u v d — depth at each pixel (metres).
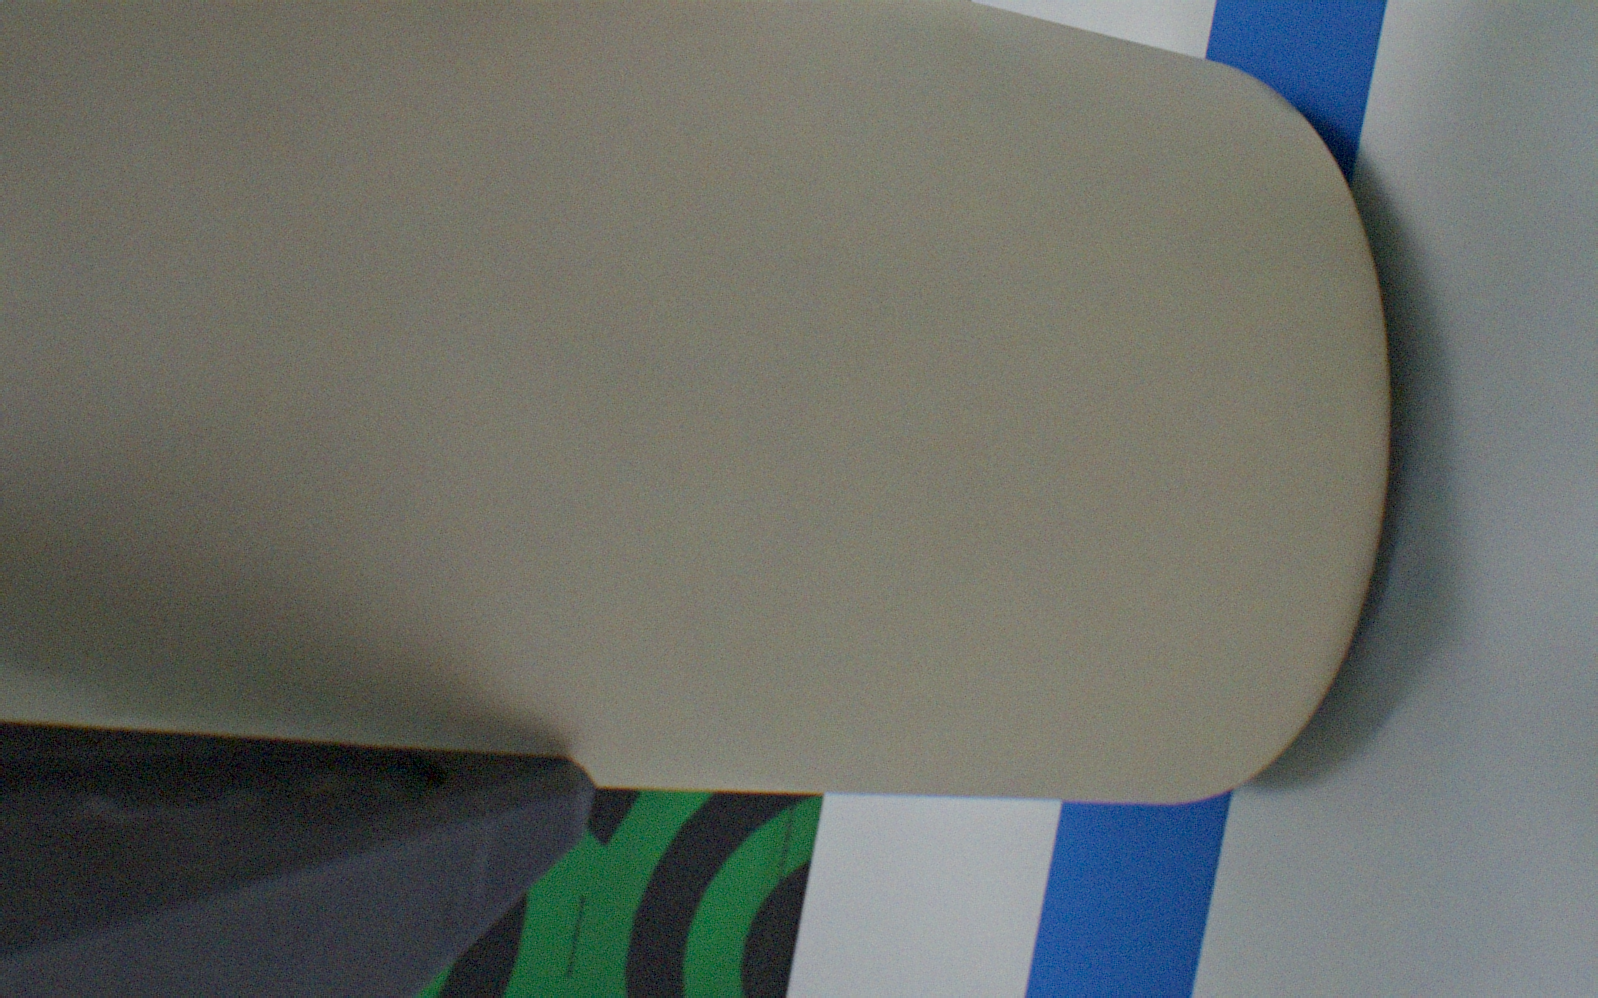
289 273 0.077
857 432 0.083
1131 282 0.090
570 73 0.087
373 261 0.078
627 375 0.080
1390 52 0.108
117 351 0.074
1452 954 0.082
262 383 0.076
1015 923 0.154
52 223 0.075
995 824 0.166
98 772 0.070
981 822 0.171
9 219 0.074
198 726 0.082
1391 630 0.094
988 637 0.086
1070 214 0.091
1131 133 0.098
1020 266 0.088
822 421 0.082
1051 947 0.142
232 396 0.075
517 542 0.079
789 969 0.268
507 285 0.080
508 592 0.080
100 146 0.076
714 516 0.081
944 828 0.186
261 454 0.076
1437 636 0.089
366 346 0.077
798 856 0.267
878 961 0.207
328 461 0.076
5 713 0.080
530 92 0.085
